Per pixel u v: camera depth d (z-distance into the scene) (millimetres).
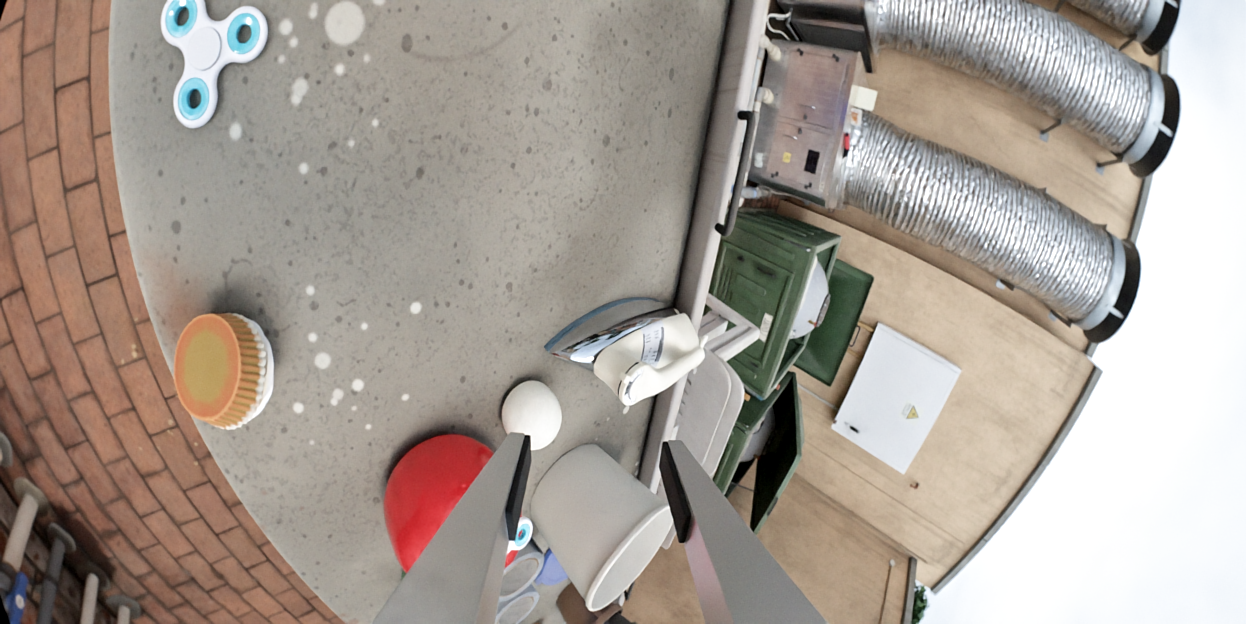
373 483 246
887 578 2415
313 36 113
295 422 174
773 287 2055
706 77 413
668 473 99
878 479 2810
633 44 306
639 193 404
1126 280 878
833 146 1807
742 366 2308
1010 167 1733
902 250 2419
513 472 83
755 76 1794
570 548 395
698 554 73
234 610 451
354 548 239
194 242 89
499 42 211
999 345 1889
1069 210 1176
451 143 218
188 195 79
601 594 441
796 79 1852
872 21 1652
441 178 222
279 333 153
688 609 2187
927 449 2431
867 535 2873
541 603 625
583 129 307
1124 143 740
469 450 280
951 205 1666
